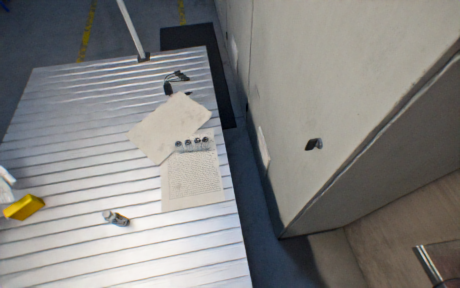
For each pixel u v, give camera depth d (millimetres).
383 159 475
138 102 982
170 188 772
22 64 2277
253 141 1493
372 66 341
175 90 1013
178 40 2415
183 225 709
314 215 869
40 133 909
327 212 863
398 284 999
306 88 577
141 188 775
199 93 999
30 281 643
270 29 784
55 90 1034
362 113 380
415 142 426
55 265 672
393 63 303
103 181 793
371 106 356
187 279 631
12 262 670
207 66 1091
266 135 1099
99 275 643
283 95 761
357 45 366
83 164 830
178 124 902
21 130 923
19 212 700
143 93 1009
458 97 315
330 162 515
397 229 946
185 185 776
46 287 634
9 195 661
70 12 2766
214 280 628
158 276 648
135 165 822
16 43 2458
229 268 643
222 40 2402
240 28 1316
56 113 962
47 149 869
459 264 482
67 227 715
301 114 636
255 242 1358
